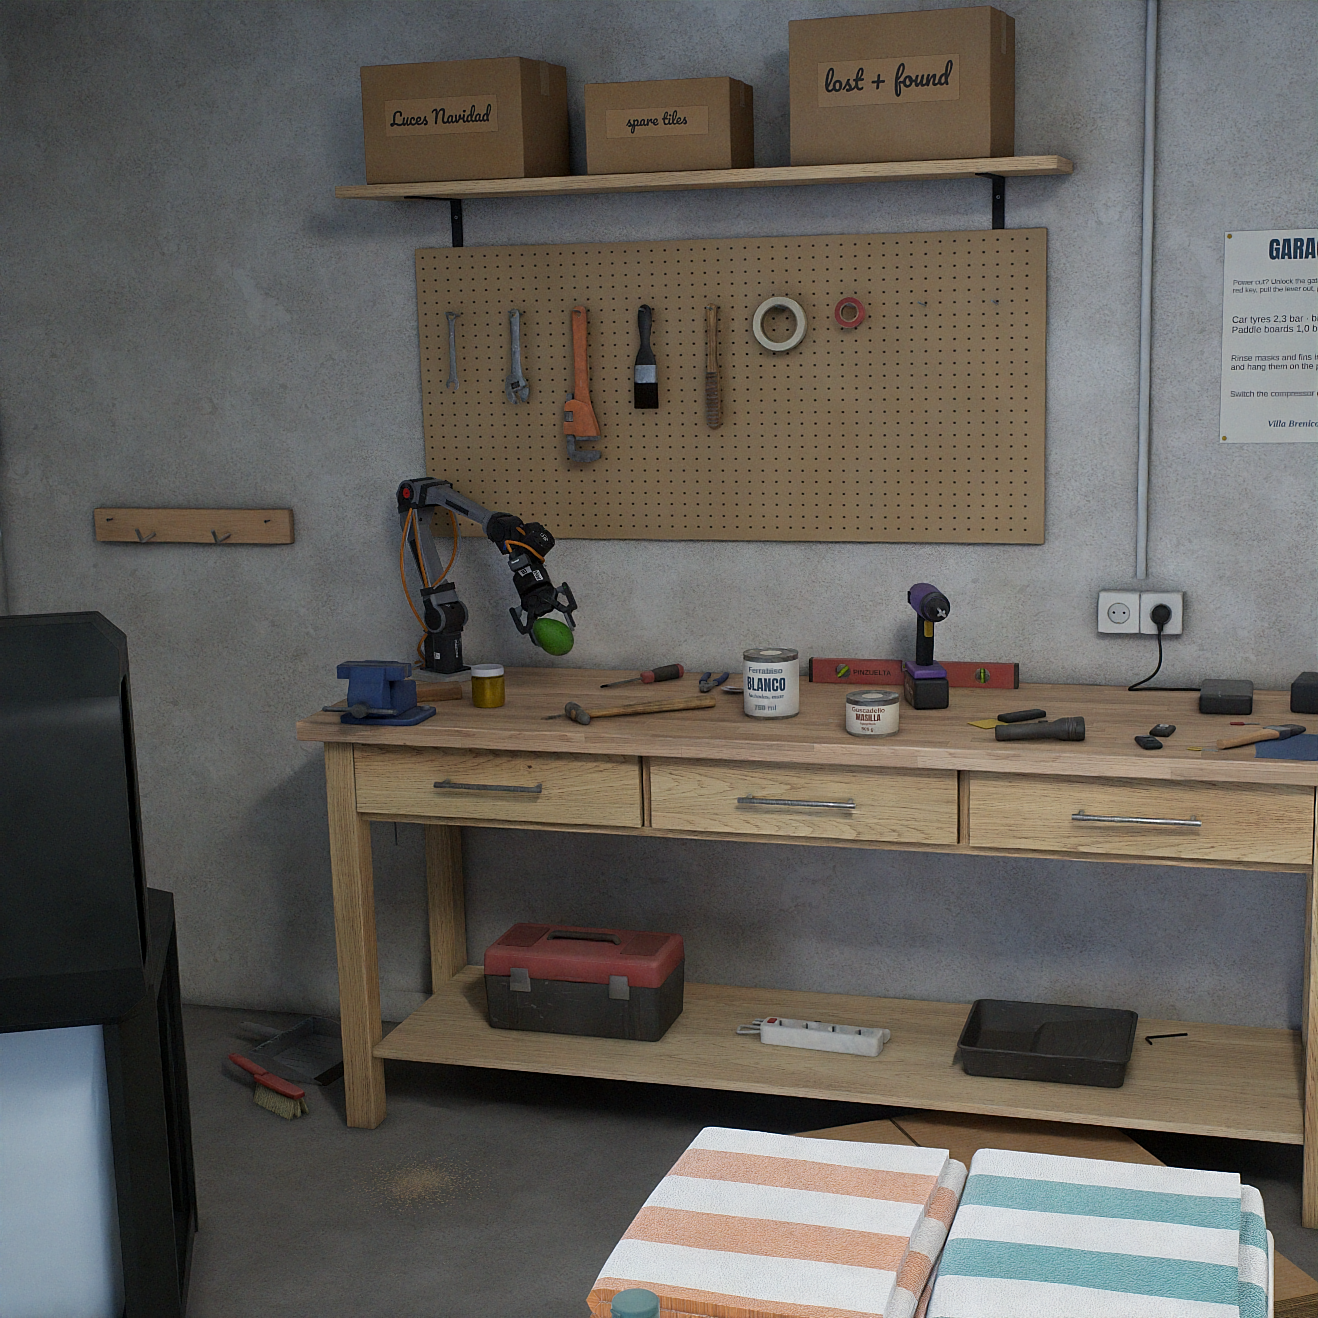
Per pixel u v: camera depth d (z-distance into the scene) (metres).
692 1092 4.446
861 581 4.369
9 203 4.790
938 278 4.182
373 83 4.172
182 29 4.578
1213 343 4.064
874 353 4.250
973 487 4.244
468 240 4.478
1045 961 4.414
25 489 4.930
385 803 4.146
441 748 4.084
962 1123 4.003
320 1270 3.703
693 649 4.510
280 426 4.699
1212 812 3.659
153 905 3.687
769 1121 4.284
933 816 3.813
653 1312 1.737
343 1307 3.568
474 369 4.516
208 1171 4.126
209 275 4.676
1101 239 4.088
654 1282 1.982
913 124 3.885
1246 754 3.632
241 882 4.968
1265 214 3.989
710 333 4.291
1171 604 4.145
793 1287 1.964
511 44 4.364
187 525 4.791
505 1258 3.726
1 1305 3.381
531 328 4.459
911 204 4.184
